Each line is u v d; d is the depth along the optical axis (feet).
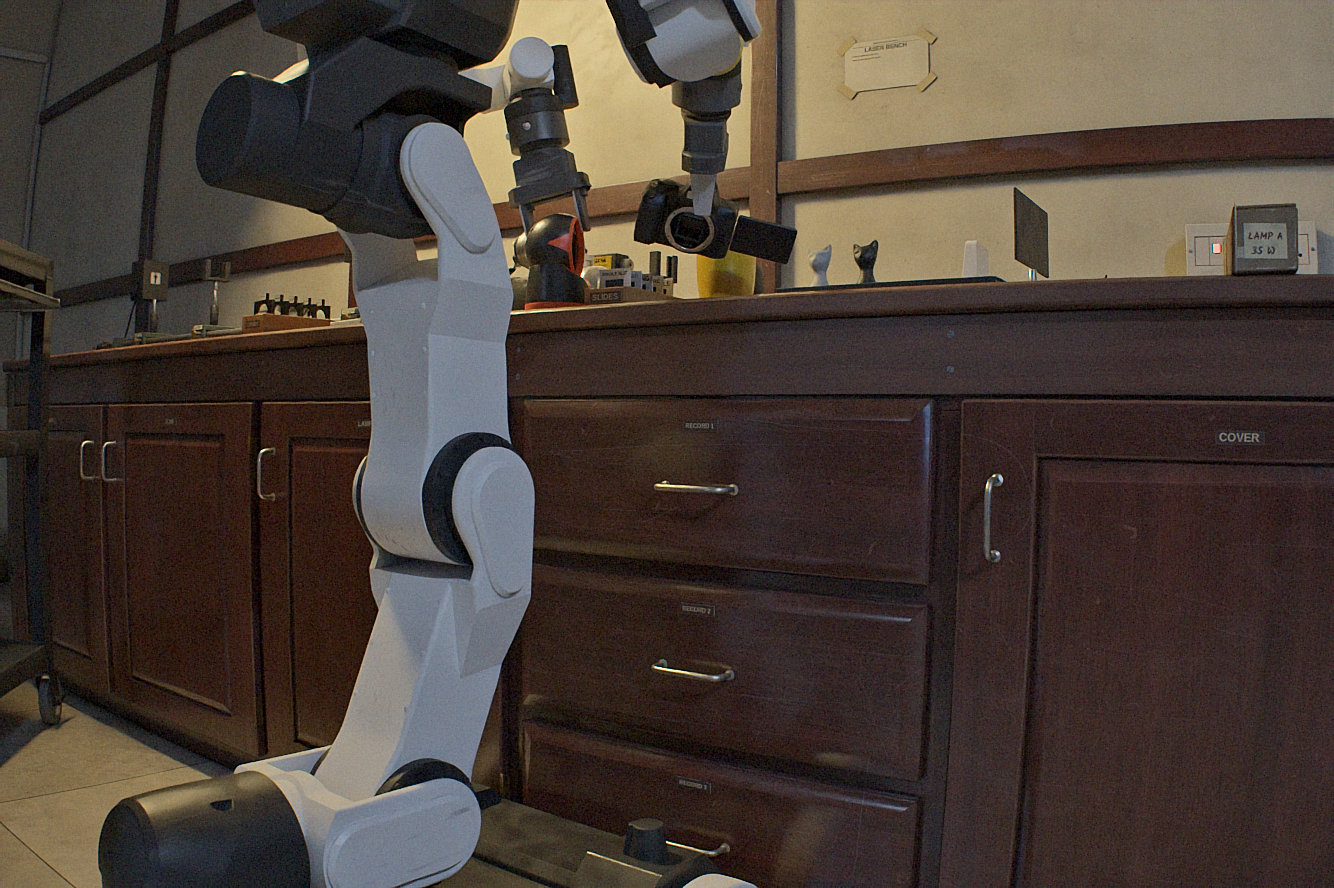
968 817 3.567
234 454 5.962
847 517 3.837
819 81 6.495
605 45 7.431
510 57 4.742
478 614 3.512
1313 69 4.838
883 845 3.744
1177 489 3.189
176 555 6.354
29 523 6.854
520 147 4.900
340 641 5.414
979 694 3.556
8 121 12.679
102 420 6.985
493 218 3.525
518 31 7.903
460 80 3.469
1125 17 5.418
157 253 10.903
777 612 3.995
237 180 2.960
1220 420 3.116
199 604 6.205
